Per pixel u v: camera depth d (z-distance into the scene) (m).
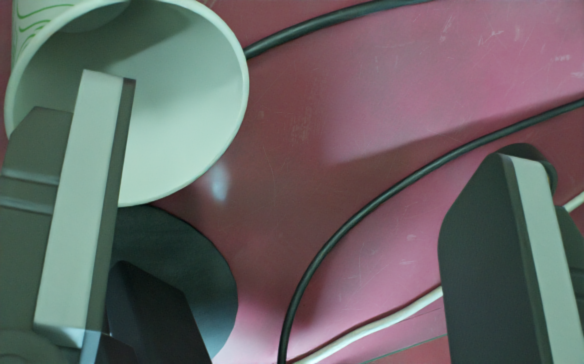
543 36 0.475
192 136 0.309
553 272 0.106
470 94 0.481
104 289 0.086
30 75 0.315
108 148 0.097
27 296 0.087
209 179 0.448
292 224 0.490
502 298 0.109
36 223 0.093
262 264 0.500
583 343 0.100
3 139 0.388
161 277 0.456
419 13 0.434
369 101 0.457
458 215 0.127
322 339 0.563
